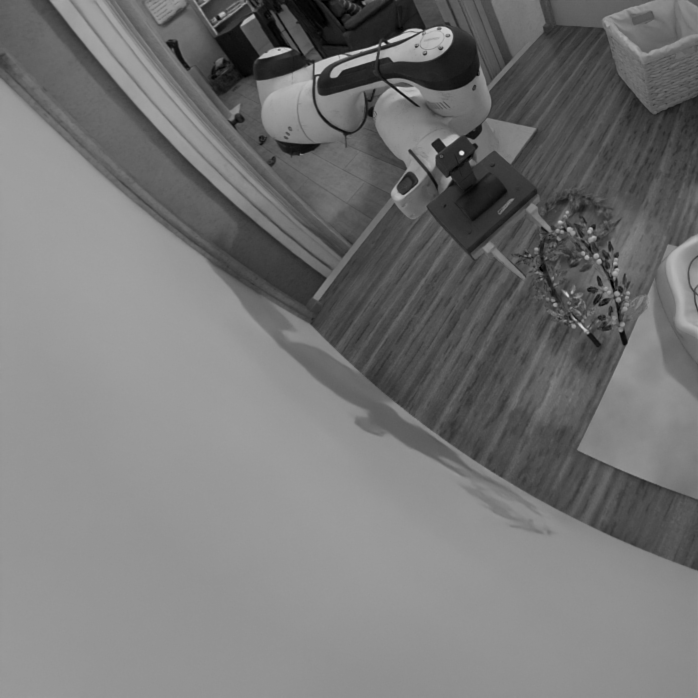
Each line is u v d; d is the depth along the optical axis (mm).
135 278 257
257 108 3630
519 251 856
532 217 487
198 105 735
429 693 73
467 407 614
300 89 541
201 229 684
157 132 577
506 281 805
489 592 175
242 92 4133
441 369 676
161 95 570
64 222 201
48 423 71
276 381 340
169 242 442
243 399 245
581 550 327
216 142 697
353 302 818
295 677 55
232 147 781
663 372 606
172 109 596
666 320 676
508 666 106
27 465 52
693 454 493
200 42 4203
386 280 853
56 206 204
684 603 245
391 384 660
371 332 754
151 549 65
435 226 951
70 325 128
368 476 272
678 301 629
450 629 121
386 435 420
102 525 58
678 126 1039
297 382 387
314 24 3091
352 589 117
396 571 153
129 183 422
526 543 293
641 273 762
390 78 490
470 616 140
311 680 57
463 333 729
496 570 212
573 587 227
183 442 136
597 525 436
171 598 54
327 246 1011
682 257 699
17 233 133
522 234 888
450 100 519
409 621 114
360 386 581
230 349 319
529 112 1207
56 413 78
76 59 406
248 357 340
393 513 229
